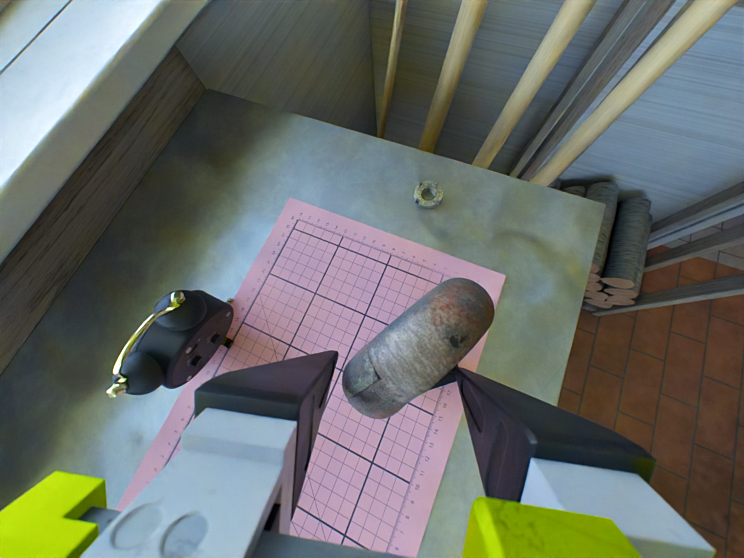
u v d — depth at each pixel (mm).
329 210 266
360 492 195
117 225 284
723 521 811
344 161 281
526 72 320
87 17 219
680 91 574
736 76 520
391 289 235
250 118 309
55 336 255
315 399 80
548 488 53
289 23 456
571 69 617
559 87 660
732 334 946
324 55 576
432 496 191
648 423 896
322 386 89
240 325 239
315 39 531
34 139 186
